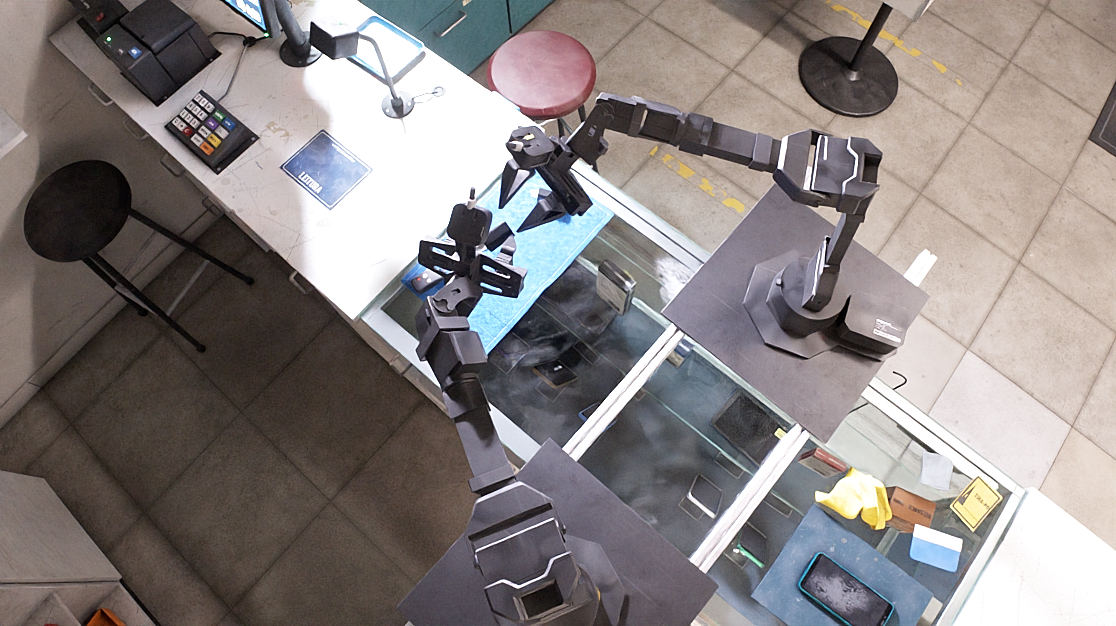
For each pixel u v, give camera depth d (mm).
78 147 1776
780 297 1155
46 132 1669
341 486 2068
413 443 2117
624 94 2595
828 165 829
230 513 2036
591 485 1112
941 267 2335
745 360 1188
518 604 639
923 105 2588
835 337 1194
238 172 1371
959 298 2293
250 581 1965
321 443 2116
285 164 1375
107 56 1481
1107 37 2744
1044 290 2304
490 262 862
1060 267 2337
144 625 1818
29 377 2115
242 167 1375
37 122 1631
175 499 2049
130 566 1974
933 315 2270
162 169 2069
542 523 673
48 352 2123
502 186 932
